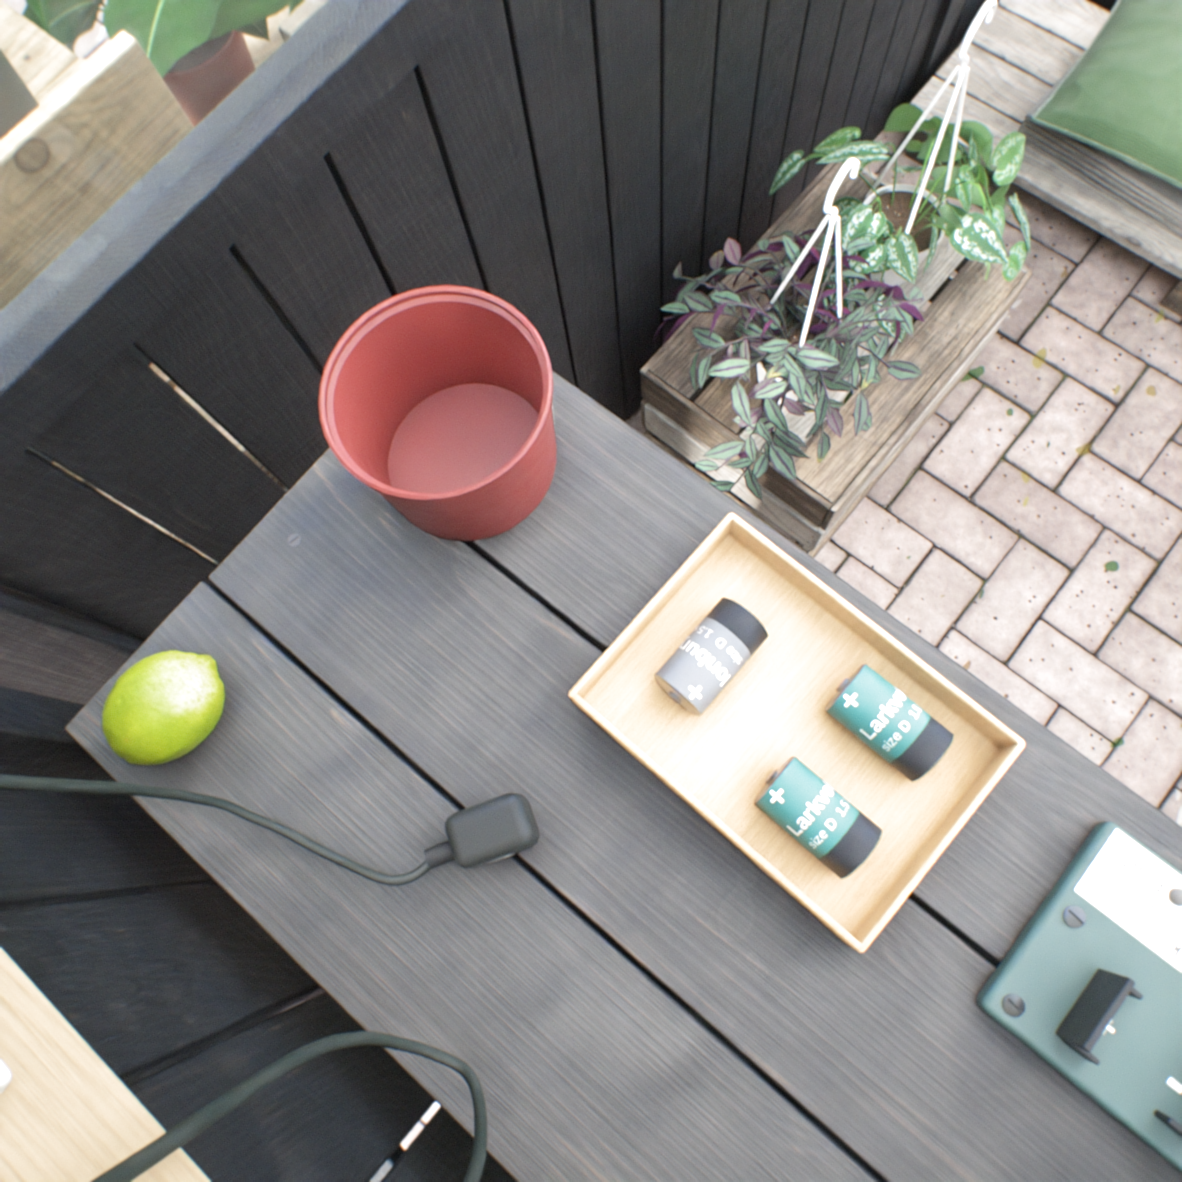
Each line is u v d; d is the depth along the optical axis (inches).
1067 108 57.05
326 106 23.51
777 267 45.60
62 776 21.96
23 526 25.06
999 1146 16.77
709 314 51.39
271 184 23.70
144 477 27.69
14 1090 9.26
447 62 26.79
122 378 24.56
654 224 45.44
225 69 59.51
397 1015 18.18
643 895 18.44
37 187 28.37
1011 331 62.55
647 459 20.96
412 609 20.43
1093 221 60.13
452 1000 18.17
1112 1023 16.68
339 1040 13.67
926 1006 17.49
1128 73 56.09
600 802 18.99
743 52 41.33
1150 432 59.82
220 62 58.65
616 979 18.05
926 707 18.85
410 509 18.61
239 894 19.04
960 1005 17.45
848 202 47.89
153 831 22.86
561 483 20.96
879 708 17.64
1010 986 16.97
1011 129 62.25
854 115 59.33
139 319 23.06
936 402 55.54
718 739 19.00
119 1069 14.04
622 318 49.85
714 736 19.02
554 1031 17.88
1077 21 64.21
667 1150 17.17
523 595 20.32
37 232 29.29
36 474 24.28
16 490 24.08
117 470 26.59
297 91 22.93
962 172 44.58
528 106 31.29
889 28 54.35
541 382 18.91
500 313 18.46
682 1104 17.36
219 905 21.92
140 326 23.22
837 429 42.74
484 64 28.12
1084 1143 16.68
